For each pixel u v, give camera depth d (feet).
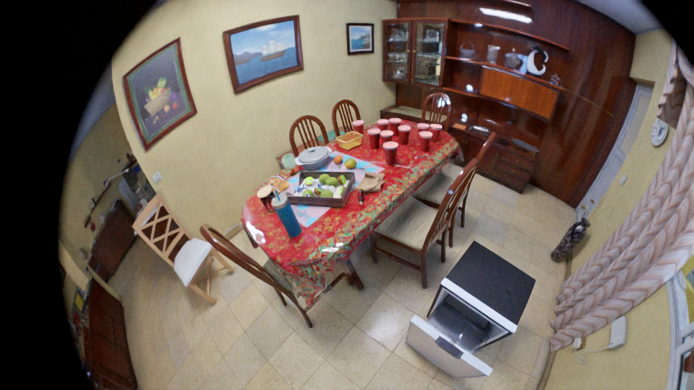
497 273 3.386
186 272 3.545
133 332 2.865
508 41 4.614
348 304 4.906
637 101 2.555
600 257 3.525
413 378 3.851
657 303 1.314
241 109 4.217
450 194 2.838
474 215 6.896
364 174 4.026
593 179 6.066
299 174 3.717
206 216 4.900
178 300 4.344
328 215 3.308
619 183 3.539
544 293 5.038
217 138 4.081
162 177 3.008
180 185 3.666
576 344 2.936
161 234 3.641
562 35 3.131
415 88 8.362
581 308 3.375
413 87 8.372
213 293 4.736
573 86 4.358
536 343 4.172
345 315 4.726
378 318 4.712
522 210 7.176
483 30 4.759
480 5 3.897
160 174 2.903
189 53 1.705
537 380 3.569
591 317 2.850
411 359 4.120
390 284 5.280
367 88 7.602
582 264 4.597
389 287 5.227
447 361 3.213
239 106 4.104
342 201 3.300
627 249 2.358
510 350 4.137
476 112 7.672
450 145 4.961
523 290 3.166
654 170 1.908
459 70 6.648
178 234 3.888
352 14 4.494
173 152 3.025
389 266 5.612
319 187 3.612
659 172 1.546
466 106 7.729
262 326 4.355
